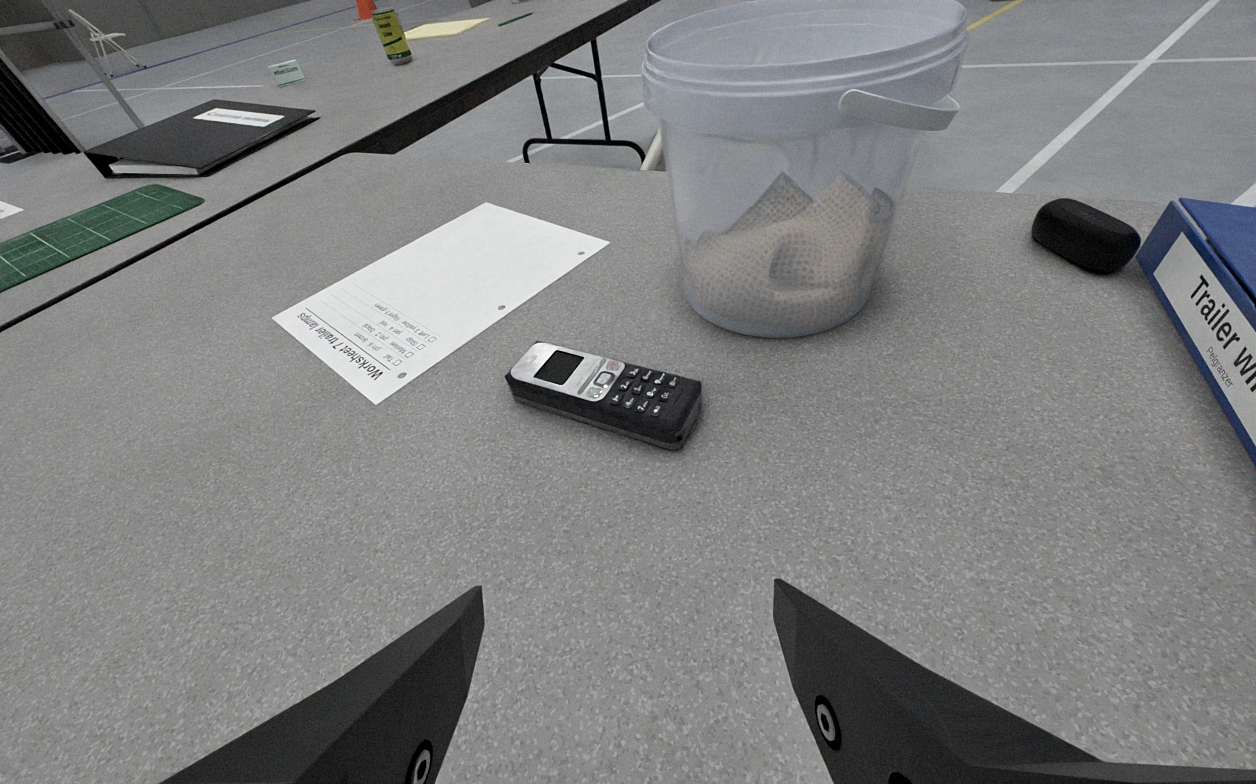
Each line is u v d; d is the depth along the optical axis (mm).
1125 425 299
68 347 525
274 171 856
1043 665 220
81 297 605
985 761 60
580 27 1467
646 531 290
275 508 337
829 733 90
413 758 84
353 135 950
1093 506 267
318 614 280
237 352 477
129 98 5938
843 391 346
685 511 296
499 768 219
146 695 261
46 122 4038
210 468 372
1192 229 347
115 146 937
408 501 327
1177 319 347
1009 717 68
